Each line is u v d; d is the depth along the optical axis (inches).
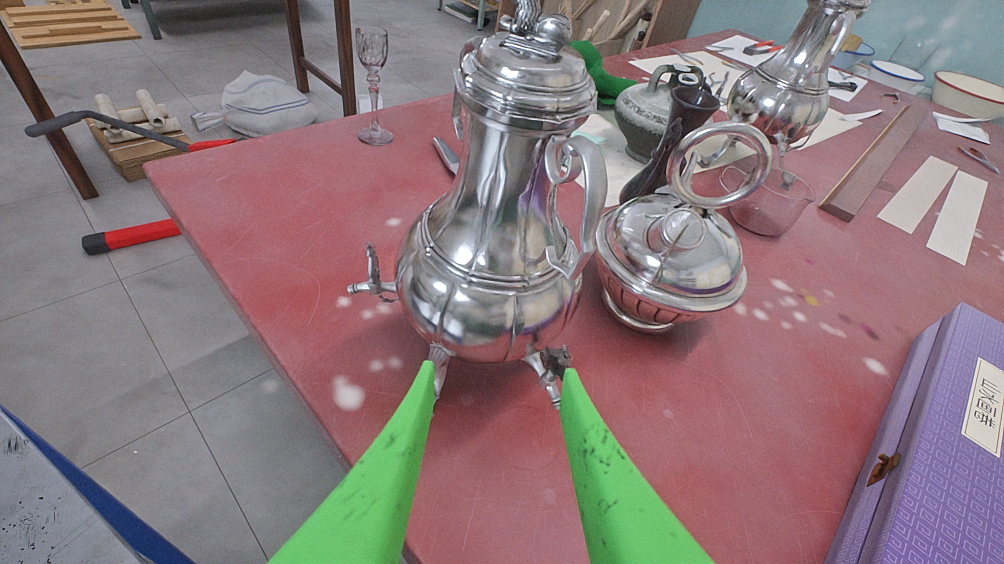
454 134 32.70
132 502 40.73
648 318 19.90
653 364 20.39
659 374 20.04
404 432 4.15
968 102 58.05
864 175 36.53
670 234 16.84
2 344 49.37
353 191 26.16
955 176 40.88
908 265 29.29
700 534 15.45
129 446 43.98
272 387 50.45
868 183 35.58
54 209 64.68
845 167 38.72
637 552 3.05
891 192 36.58
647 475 16.66
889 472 16.16
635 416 18.35
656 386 19.56
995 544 13.64
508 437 16.90
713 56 56.62
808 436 18.89
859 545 14.31
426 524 14.42
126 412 46.21
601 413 18.21
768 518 16.19
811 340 23.01
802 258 28.07
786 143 30.06
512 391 18.33
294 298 20.04
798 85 29.25
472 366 18.89
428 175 28.47
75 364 48.99
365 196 25.99
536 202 12.05
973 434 16.48
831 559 15.10
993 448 16.16
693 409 19.00
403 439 4.06
